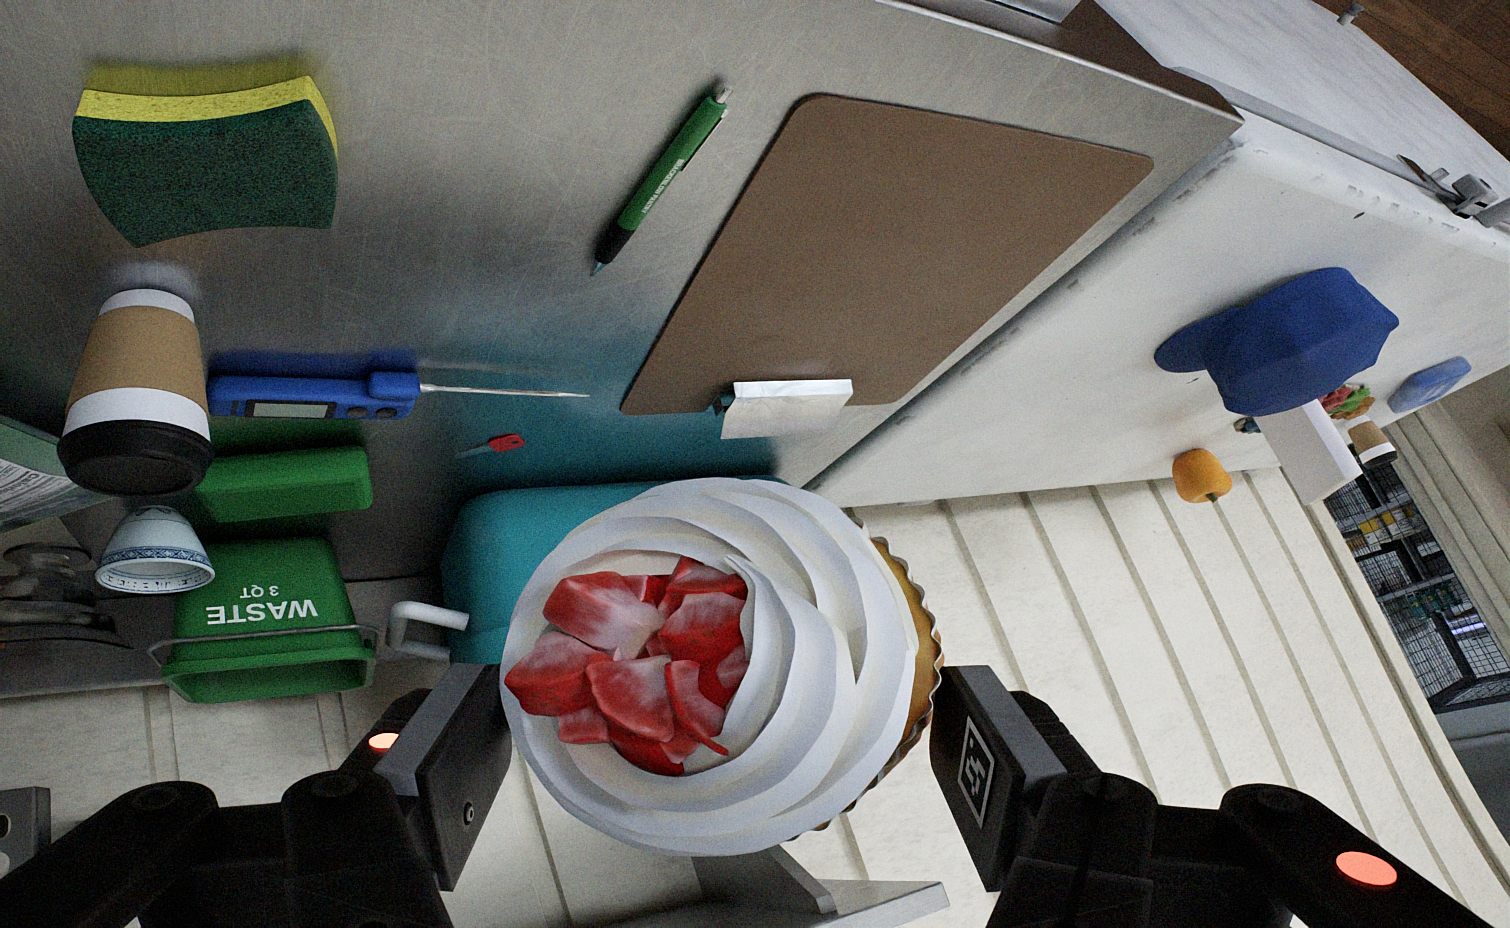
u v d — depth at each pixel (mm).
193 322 366
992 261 507
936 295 535
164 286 351
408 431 551
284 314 399
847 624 109
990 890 96
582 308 464
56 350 368
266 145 266
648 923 788
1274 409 785
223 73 255
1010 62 343
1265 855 71
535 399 553
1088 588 1364
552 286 437
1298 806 76
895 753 114
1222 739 1302
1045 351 746
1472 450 2504
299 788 83
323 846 73
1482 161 1058
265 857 76
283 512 557
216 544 634
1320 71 836
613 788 109
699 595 114
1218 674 1381
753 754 99
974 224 463
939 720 126
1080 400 897
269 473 514
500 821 845
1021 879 64
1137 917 58
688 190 388
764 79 328
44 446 400
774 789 103
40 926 58
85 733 723
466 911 778
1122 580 1407
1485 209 736
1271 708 1391
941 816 1040
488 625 609
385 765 92
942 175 413
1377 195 594
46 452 401
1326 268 701
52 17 217
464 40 273
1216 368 777
